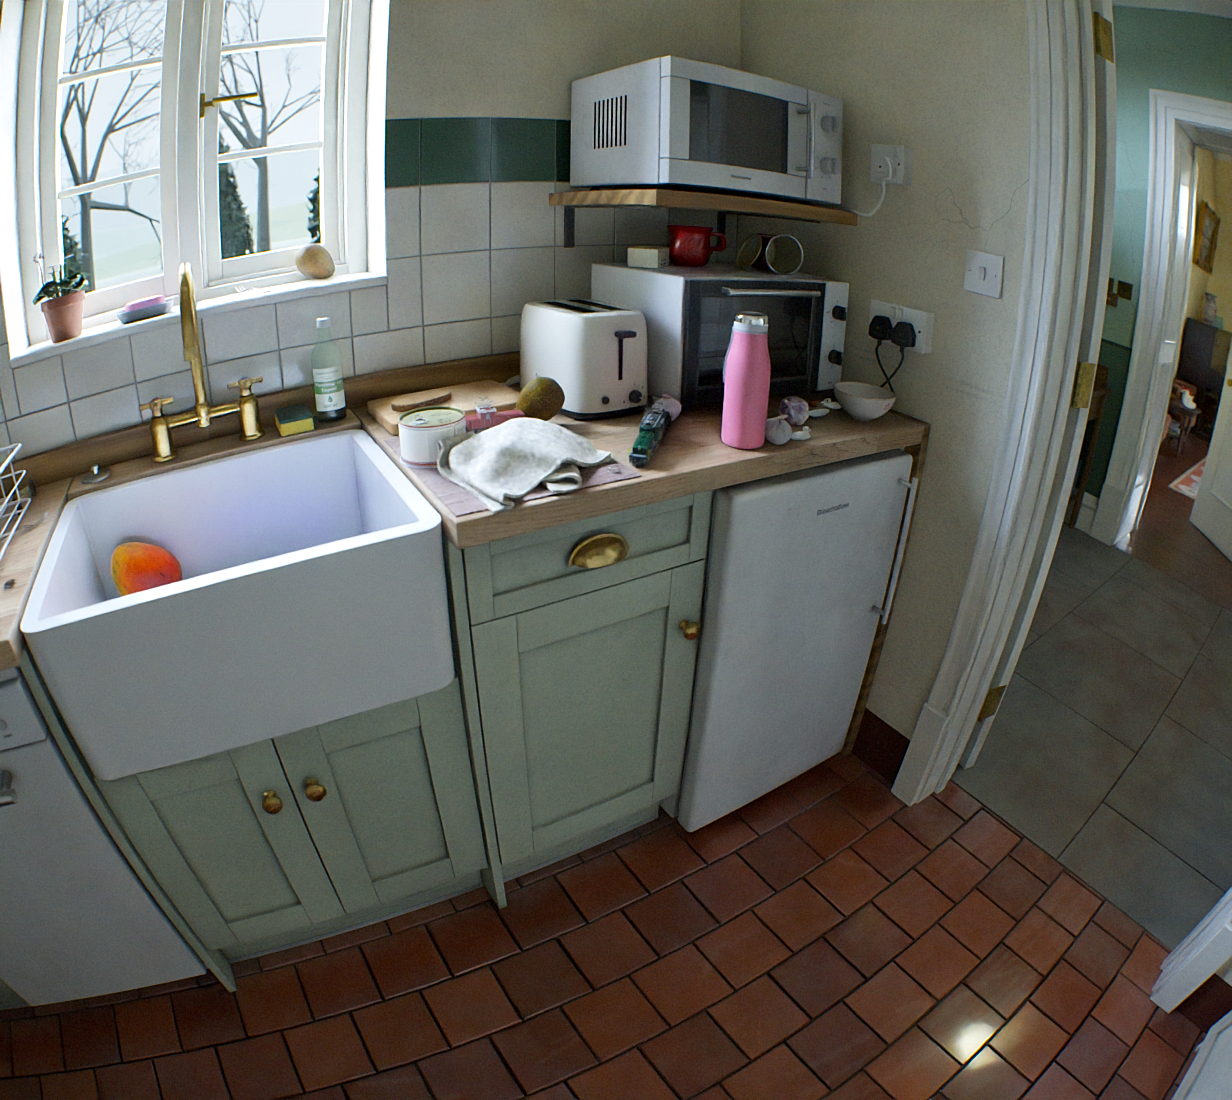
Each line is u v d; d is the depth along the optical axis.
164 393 1.135
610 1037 1.061
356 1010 1.072
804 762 1.612
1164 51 1.690
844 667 1.510
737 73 1.041
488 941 1.256
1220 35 1.389
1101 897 1.198
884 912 1.289
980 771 1.647
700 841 1.510
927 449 1.351
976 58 0.909
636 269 1.269
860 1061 0.968
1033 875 1.312
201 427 1.182
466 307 1.400
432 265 1.320
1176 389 4.569
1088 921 1.155
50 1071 0.739
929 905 1.285
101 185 1.023
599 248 1.491
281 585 0.798
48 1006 0.872
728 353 1.084
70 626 0.656
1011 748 1.713
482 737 1.108
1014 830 1.444
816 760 1.644
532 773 1.206
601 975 1.191
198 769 0.858
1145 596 2.443
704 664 1.276
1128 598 2.431
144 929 0.874
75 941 0.802
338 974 1.140
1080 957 1.067
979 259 1.094
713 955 1.228
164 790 0.837
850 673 1.539
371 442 1.174
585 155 1.271
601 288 1.383
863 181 1.269
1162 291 2.266
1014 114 0.902
